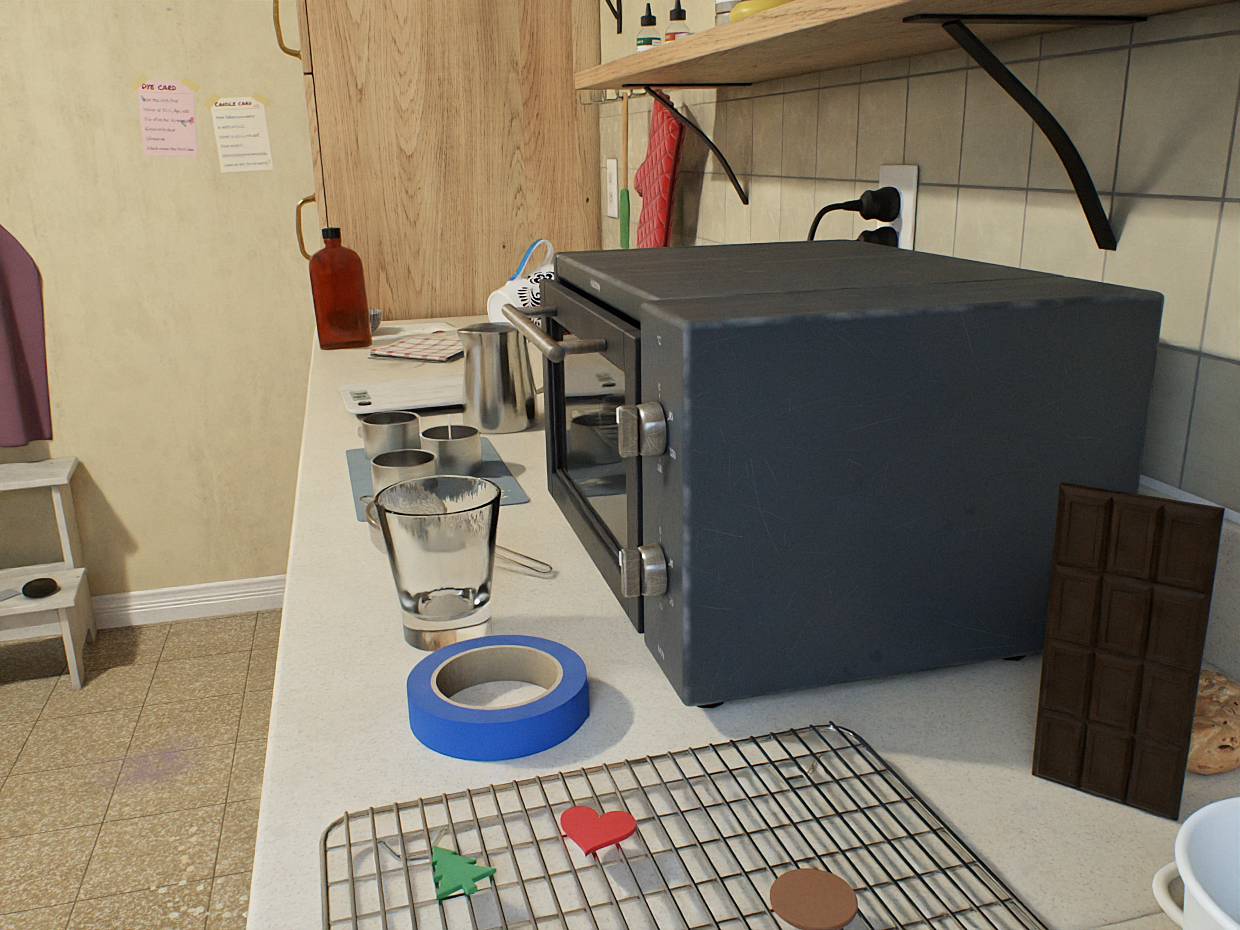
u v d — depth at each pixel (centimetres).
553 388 94.1
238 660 266.2
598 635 74.9
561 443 94.8
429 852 49.4
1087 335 61.3
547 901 48.6
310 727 63.7
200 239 265.3
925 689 66.6
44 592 246.4
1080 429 63.1
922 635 64.5
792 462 58.7
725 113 147.0
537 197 219.0
